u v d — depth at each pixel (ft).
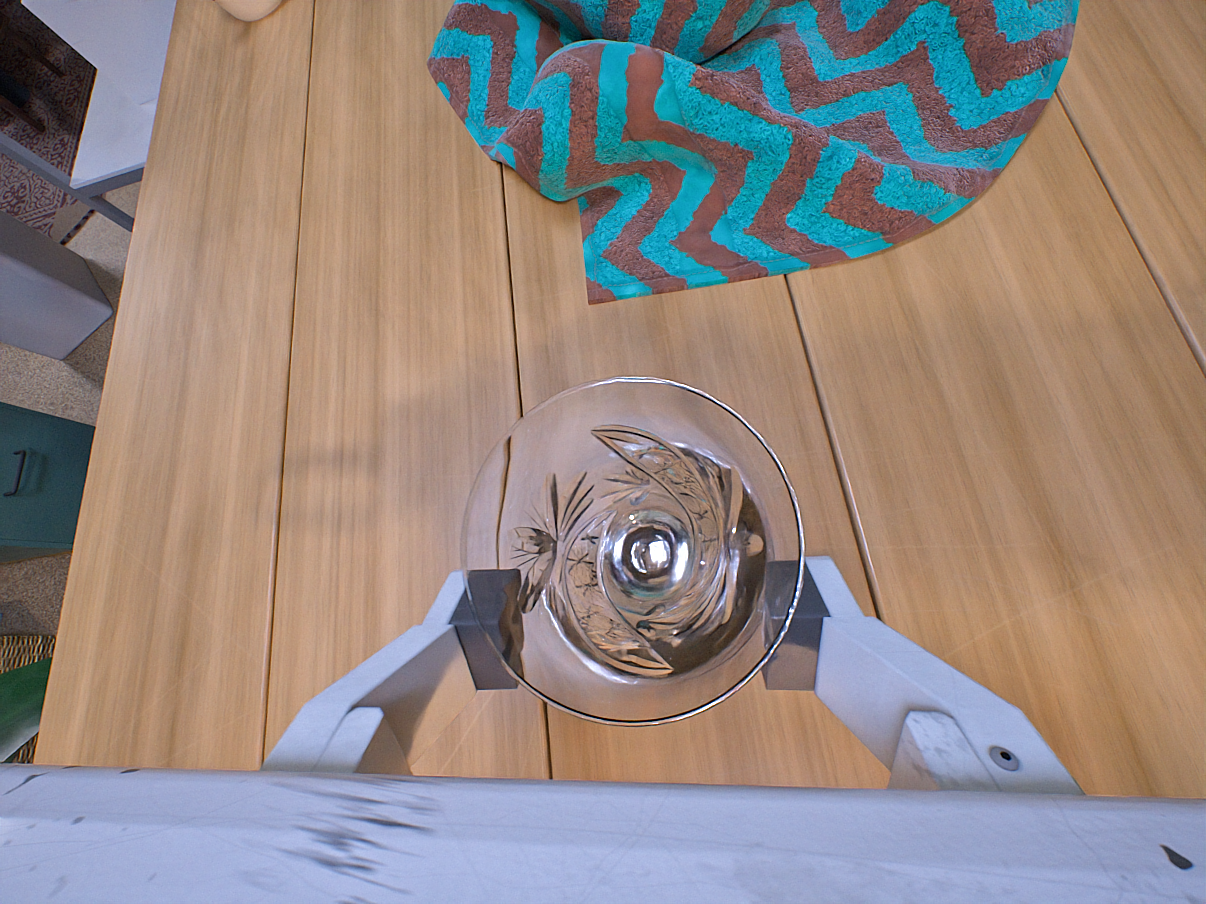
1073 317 0.649
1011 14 0.686
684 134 0.704
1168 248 0.647
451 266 0.888
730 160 0.712
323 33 1.149
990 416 0.638
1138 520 0.576
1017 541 0.596
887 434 0.659
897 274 0.713
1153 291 0.637
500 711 0.669
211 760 0.737
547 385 0.784
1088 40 0.747
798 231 0.742
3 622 4.018
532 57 0.913
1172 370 0.609
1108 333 0.635
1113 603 0.560
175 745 0.755
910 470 0.641
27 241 4.388
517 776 0.643
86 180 4.124
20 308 4.206
